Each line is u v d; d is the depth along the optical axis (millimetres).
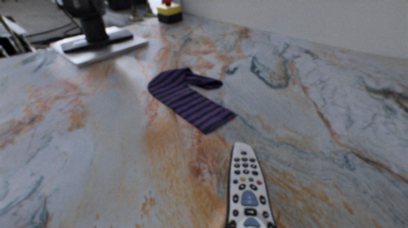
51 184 296
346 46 581
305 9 611
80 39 679
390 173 285
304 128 356
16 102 460
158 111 411
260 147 328
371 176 282
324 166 297
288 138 340
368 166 294
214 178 290
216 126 363
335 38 591
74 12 593
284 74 497
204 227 242
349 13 546
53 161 328
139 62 586
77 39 681
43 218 261
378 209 250
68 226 251
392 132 340
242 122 375
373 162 298
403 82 446
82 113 418
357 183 275
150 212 258
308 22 621
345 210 249
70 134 373
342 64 519
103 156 330
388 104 394
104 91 477
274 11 675
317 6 587
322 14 587
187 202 265
